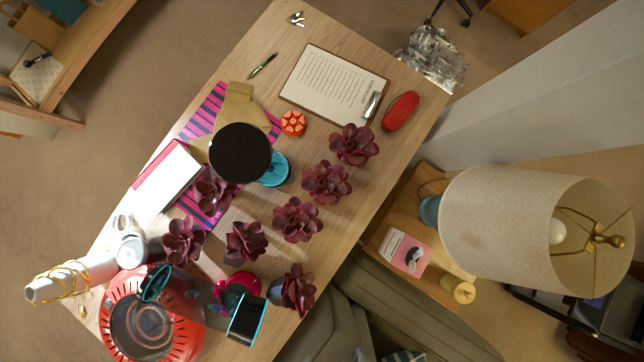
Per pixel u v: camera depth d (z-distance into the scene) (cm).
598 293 26.8
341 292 76.4
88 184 135.3
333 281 82.1
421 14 143.9
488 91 48.7
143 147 137.1
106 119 139.2
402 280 94.9
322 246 57.4
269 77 61.8
